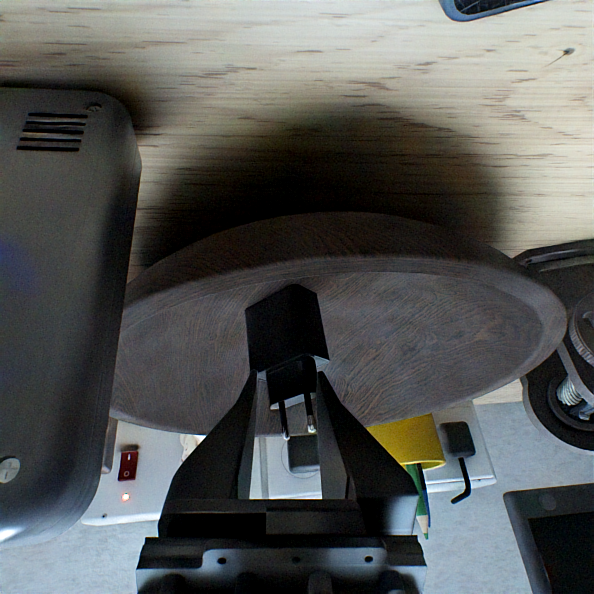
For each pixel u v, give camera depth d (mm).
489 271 144
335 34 142
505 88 166
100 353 109
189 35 138
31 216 116
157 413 277
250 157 183
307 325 236
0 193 118
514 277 150
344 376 332
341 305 281
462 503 560
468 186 212
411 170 199
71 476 89
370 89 161
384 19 139
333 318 296
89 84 148
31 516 82
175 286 136
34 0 125
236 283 136
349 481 140
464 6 129
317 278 249
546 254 264
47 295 104
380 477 139
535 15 143
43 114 138
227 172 189
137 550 502
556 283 264
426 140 184
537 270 267
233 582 116
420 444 376
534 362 235
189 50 142
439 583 510
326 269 134
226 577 115
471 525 547
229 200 204
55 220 116
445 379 297
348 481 140
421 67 155
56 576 482
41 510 83
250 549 113
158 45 139
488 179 209
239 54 144
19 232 113
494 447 602
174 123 165
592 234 260
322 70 152
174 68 146
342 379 333
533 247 266
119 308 128
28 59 139
